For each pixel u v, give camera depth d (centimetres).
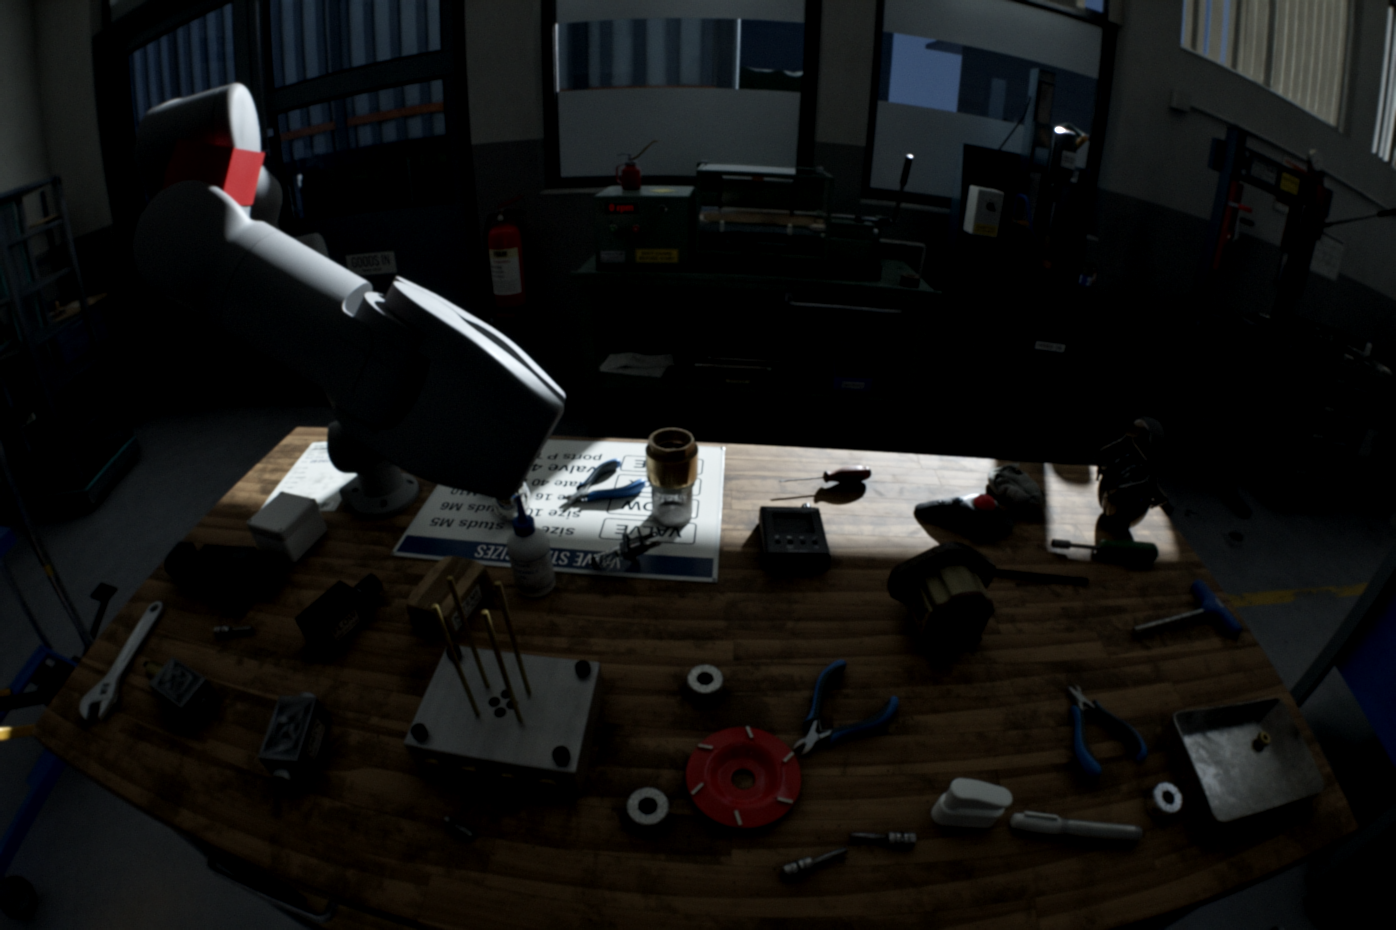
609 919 37.9
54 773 84.1
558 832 43.9
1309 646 151.6
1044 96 178.4
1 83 139.6
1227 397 254.1
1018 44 189.9
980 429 215.8
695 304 255.9
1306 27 138.6
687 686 56.3
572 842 43.3
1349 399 188.3
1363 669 88.3
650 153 231.5
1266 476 234.6
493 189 230.4
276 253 25.5
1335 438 201.2
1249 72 163.8
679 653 61.2
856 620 65.3
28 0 130.8
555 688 51.5
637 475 88.6
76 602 155.9
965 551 60.0
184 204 22.3
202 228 22.9
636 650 61.4
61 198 161.6
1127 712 52.1
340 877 37.5
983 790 42.1
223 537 72.5
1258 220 199.4
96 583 166.6
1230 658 56.2
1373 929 53.4
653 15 198.4
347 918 79.6
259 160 27.1
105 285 252.0
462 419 29.2
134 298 258.2
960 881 39.7
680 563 72.7
